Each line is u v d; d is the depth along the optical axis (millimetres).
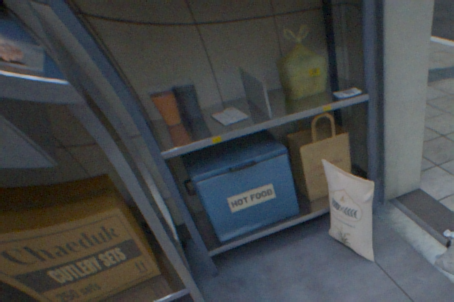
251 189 1457
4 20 991
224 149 1451
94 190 1205
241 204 1476
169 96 1252
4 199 1158
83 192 1199
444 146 2338
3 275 1092
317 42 1517
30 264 1099
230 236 1545
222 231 1510
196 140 1212
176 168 1549
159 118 1394
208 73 1384
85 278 1197
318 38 1509
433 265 1565
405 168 1859
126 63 1263
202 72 1372
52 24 1188
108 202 1146
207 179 1339
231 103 1453
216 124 1301
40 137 911
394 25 1350
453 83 3214
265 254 1685
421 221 1791
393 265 1581
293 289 1514
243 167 1353
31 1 1168
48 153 882
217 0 1281
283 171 1481
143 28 1240
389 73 1469
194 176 1309
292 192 1567
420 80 1566
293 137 1635
